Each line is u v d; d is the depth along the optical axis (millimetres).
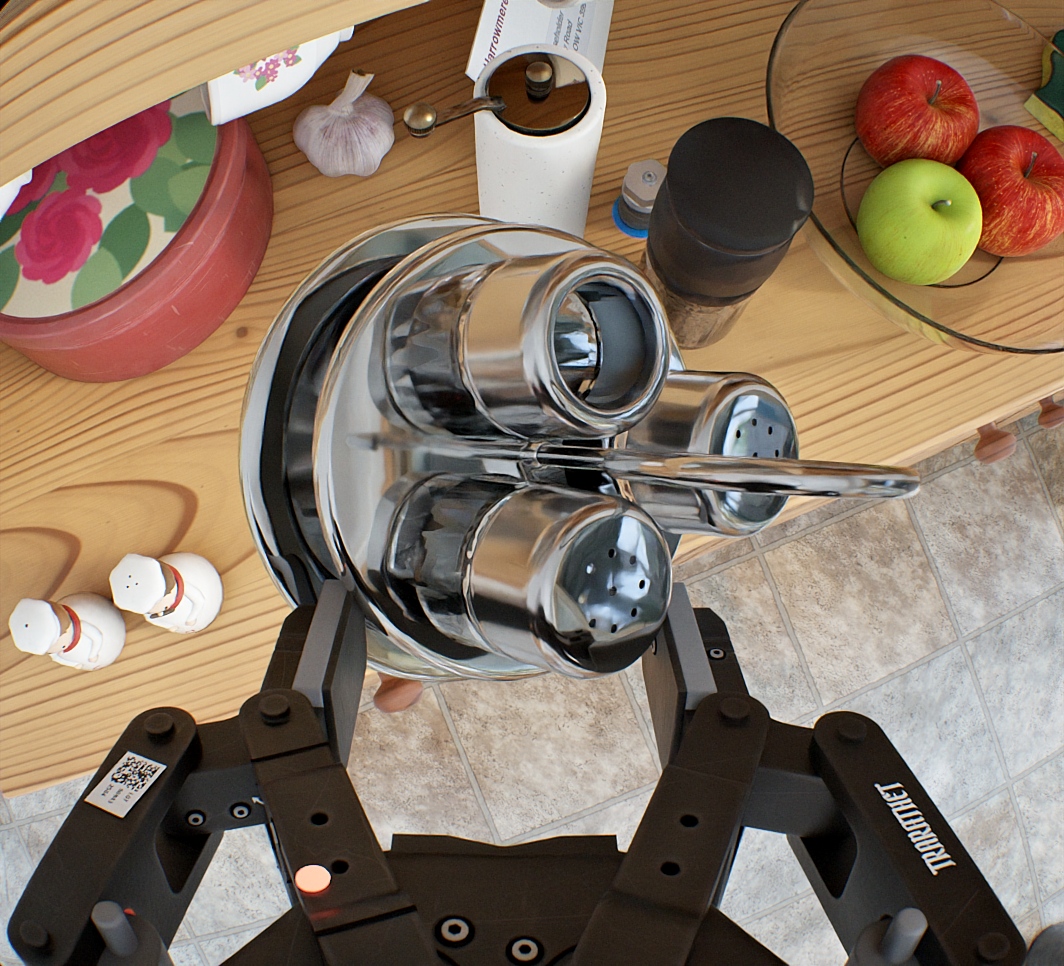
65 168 414
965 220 446
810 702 1312
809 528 1357
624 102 524
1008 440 600
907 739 1306
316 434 165
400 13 531
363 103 480
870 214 468
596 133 359
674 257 388
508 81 346
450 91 521
